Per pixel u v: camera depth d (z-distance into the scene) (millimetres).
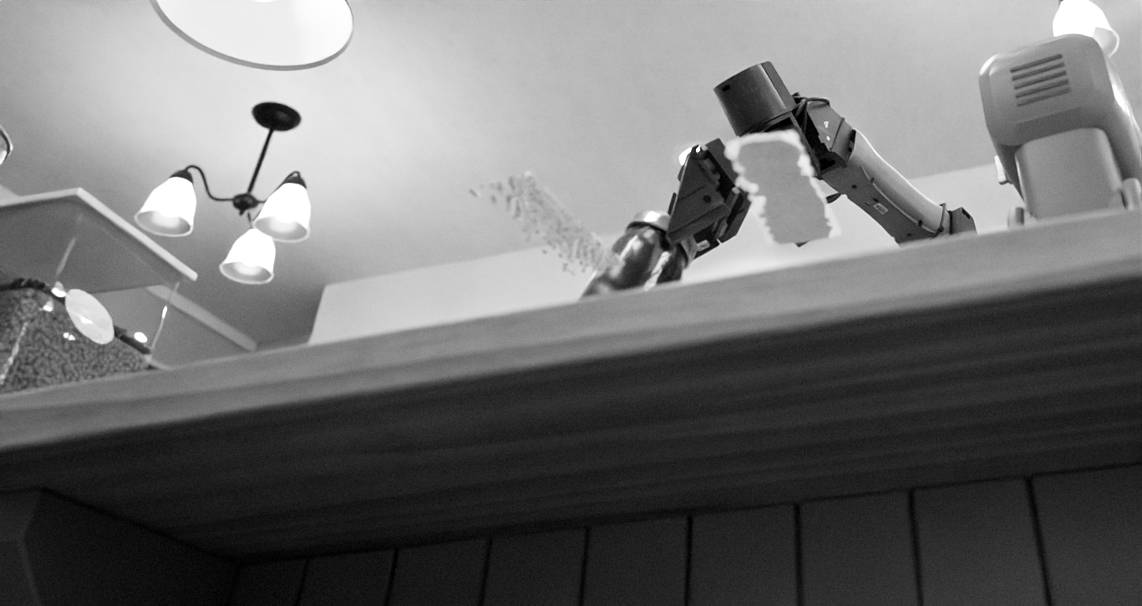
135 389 722
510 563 861
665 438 720
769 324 602
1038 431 716
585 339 634
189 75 2985
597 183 3421
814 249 3365
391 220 3582
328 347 692
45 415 733
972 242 595
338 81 3011
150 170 3342
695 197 1055
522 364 637
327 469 760
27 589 762
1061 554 740
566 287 3574
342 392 666
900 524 785
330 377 676
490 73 2990
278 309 4066
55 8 2770
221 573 915
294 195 2823
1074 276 564
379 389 659
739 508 831
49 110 3102
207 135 3203
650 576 819
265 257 2983
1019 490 774
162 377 721
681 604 799
